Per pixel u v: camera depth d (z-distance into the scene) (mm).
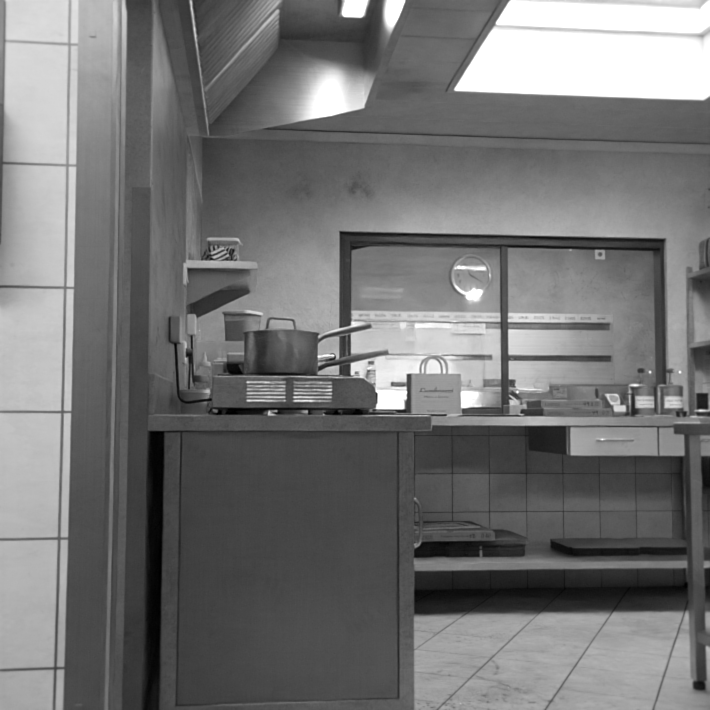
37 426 1120
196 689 2259
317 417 2301
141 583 2208
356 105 3693
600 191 5113
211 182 4878
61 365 1127
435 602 4551
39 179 1139
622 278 7842
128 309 2247
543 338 7731
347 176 4961
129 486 2220
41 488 1116
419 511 2427
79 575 1113
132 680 2192
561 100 4456
